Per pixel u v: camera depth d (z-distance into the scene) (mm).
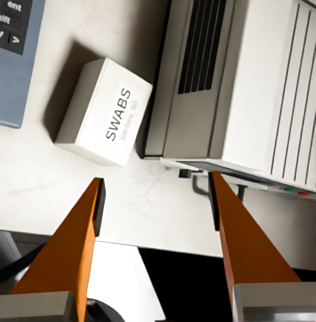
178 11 714
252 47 603
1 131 600
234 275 161
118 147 626
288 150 687
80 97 629
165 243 752
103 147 614
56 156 642
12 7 587
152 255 1857
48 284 164
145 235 729
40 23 609
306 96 708
